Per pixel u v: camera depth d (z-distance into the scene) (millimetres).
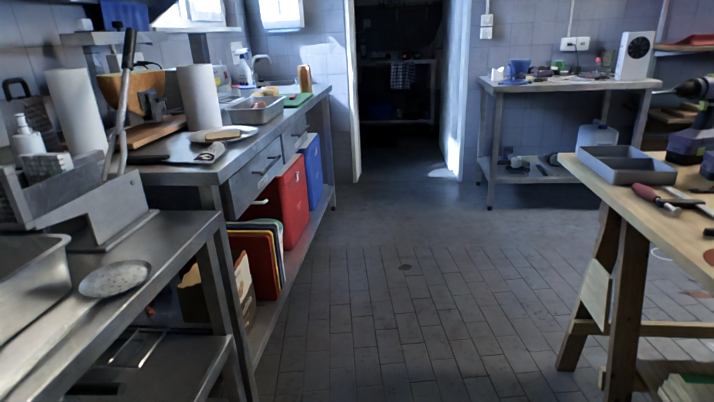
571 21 2889
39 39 1340
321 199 2689
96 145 1125
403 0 4927
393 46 5137
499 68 2776
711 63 2901
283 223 2007
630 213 949
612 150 1314
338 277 2186
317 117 3338
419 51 4639
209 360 1063
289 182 2014
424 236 2570
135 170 1006
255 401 1387
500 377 1519
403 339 1727
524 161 3106
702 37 2415
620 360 1120
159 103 1509
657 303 1869
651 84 2434
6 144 1228
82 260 851
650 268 2132
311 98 2142
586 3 2837
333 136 3385
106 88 1281
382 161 4073
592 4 2836
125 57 1051
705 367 1134
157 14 1856
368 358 1636
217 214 1047
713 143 1210
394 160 4086
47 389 548
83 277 789
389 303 1959
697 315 1783
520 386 1477
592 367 1543
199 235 954
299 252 2051
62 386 572
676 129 3028
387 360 1622
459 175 3412
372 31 5094
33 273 660
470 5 2922
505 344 1673
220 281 1128
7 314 620
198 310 1332
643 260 1060
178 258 865
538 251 2340
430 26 5006
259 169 1365
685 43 2509
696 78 1148
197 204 1174
